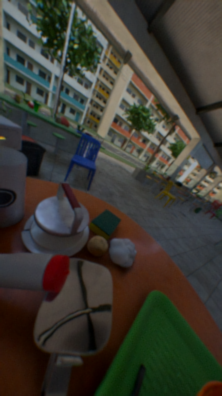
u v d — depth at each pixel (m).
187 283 0.321
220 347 0.215
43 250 0.194
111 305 0.134
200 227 3.843
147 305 0.195
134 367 0.138
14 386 0.096
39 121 2.450
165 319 0.205
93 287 0.140
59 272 0.108
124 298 0.207
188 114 3.556
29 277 0.101
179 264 1.539
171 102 3.346
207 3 1.584
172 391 0.135
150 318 0.195
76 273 0.144
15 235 0.200
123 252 0.240
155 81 2.872
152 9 1.853
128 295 0.215
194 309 0.260
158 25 2.027
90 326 0.110
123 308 0.192
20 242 0.196
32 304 0.144
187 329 0.195
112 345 0.149
